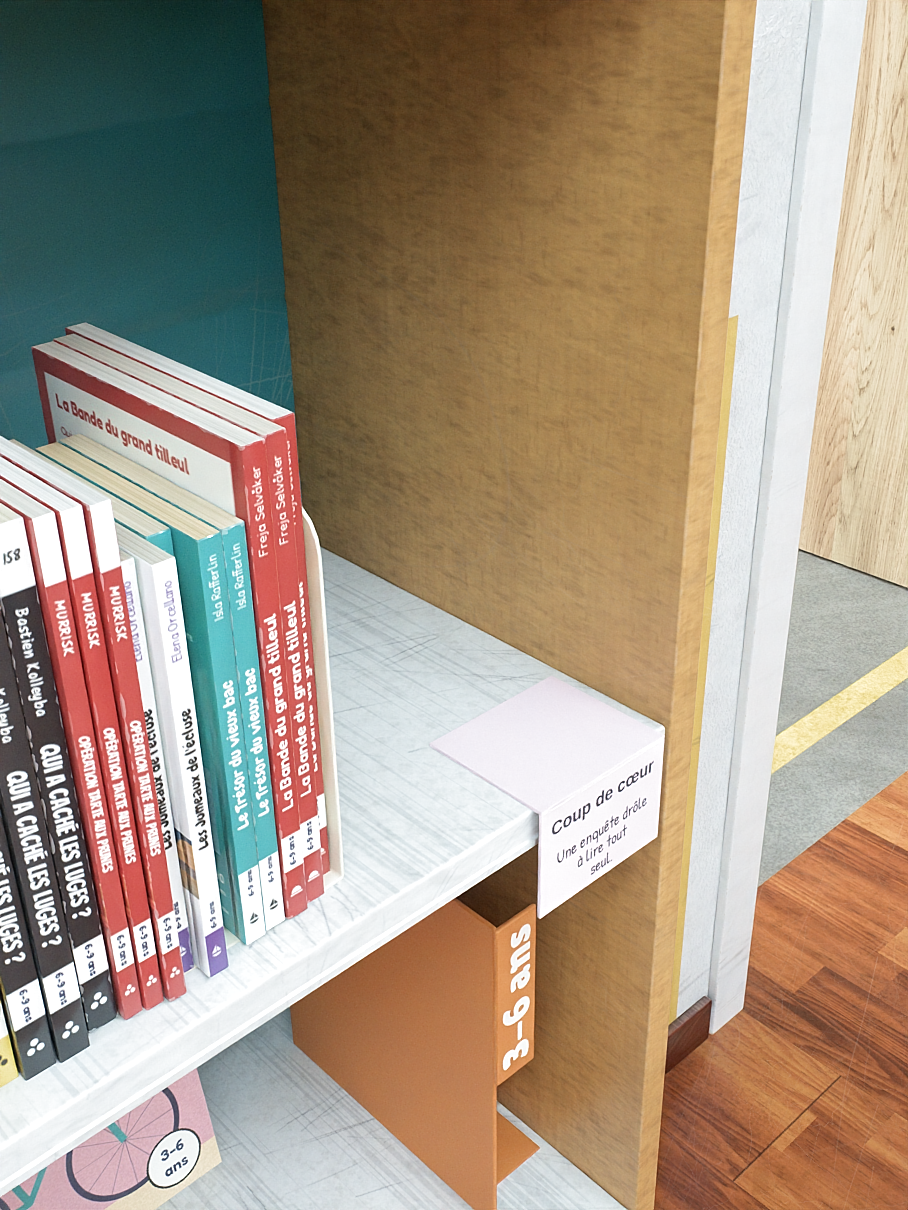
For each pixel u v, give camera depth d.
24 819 0.441
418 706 0.684
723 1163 1.413
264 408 0.477
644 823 0.672
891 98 2.128
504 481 0.689
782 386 1.174
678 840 0.709
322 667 0.523
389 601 0.776
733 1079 1.505
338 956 0.553
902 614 2.363
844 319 2.322
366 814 0.610
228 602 0.469
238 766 0.500
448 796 0.620
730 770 1.385
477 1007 0.757
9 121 0.630
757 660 1.318
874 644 2.280
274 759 0.511
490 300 0.651
